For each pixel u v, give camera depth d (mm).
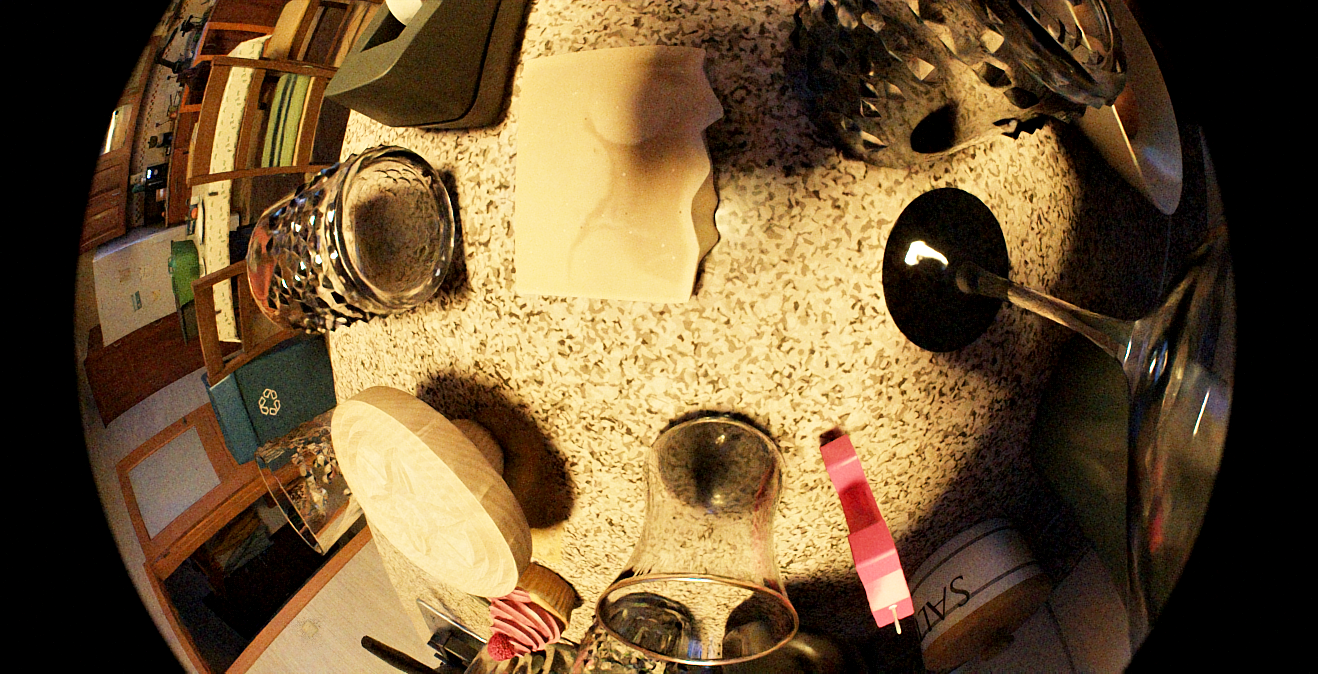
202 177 340
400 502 127
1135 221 64
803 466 153
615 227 113
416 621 388
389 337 182
